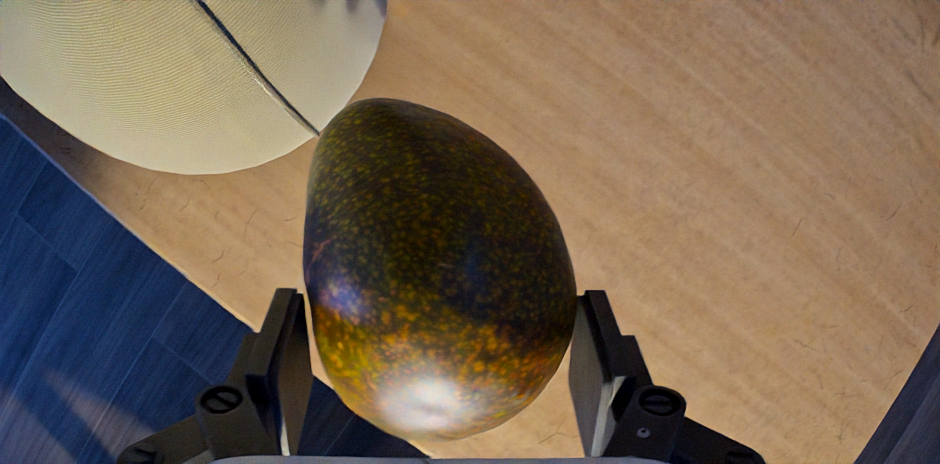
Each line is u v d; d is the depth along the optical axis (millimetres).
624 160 429
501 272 165
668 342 430
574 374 191
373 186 171
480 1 426
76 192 1293
